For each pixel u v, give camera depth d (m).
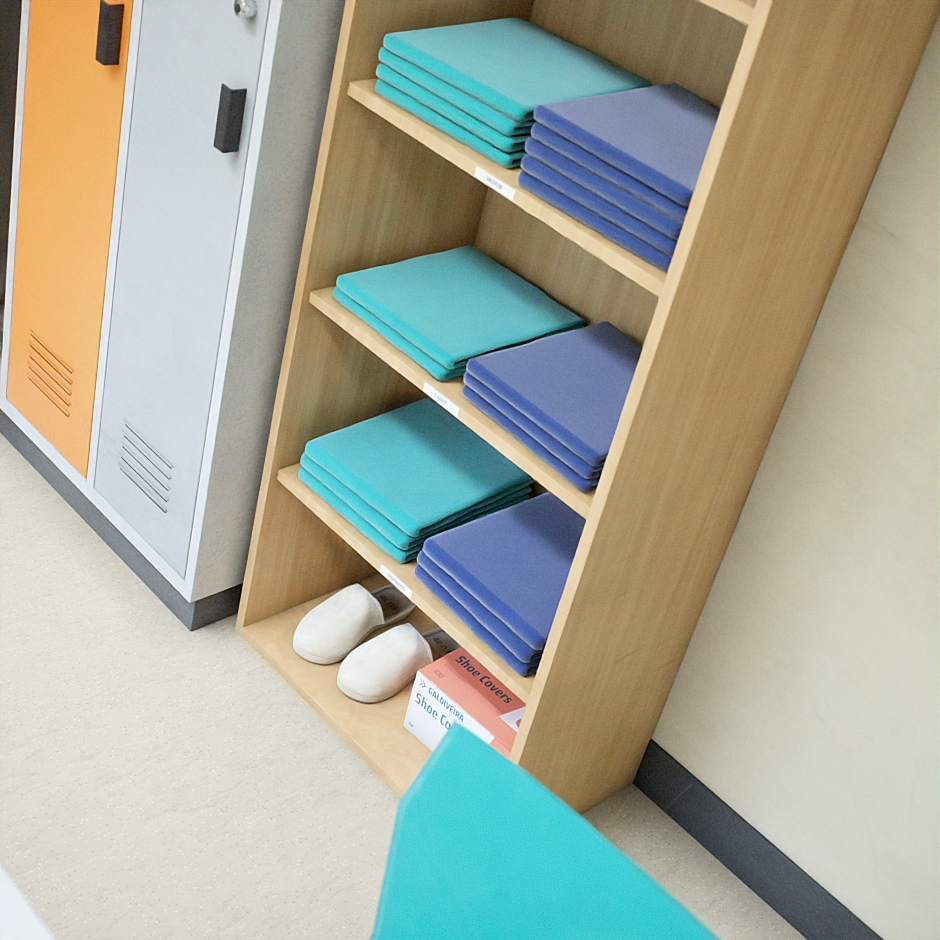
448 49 1.933
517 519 2.234
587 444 1.866
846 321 1.933
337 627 2.467
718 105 1.976
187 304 2.211
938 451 1.884
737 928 2.228
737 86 1.538
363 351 2.323
